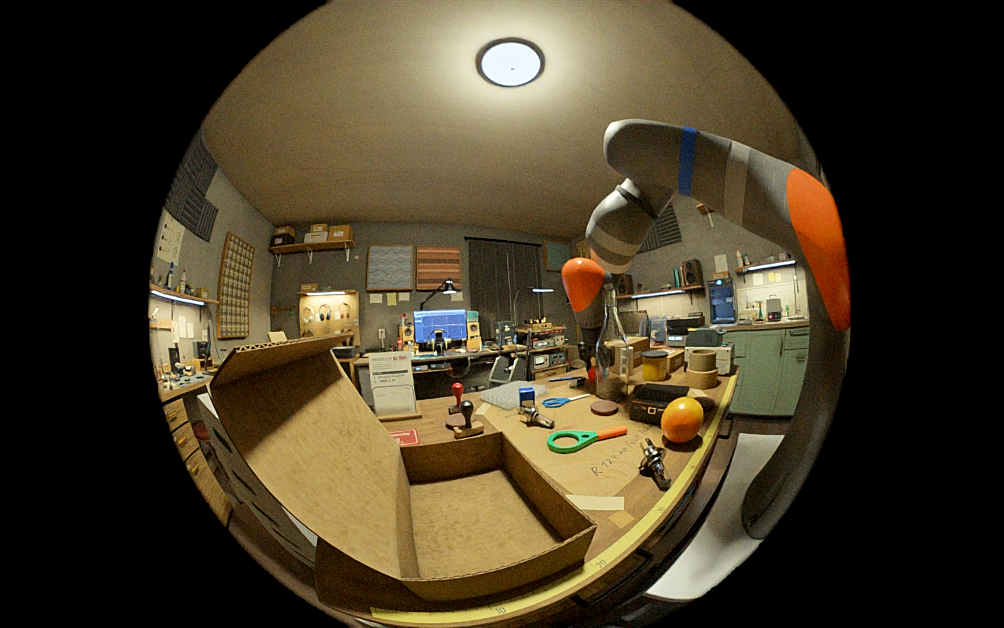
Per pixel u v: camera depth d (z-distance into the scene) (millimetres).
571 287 571
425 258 2576
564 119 1075
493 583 59
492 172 1745
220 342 676
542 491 167
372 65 447
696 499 458
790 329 460
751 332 865
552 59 575
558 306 3460
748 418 756
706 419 246
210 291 543
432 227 2694
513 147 1410
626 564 210
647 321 1066
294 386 105
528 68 619
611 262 443
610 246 407
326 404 136
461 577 54
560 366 2698
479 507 182
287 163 865
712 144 121
